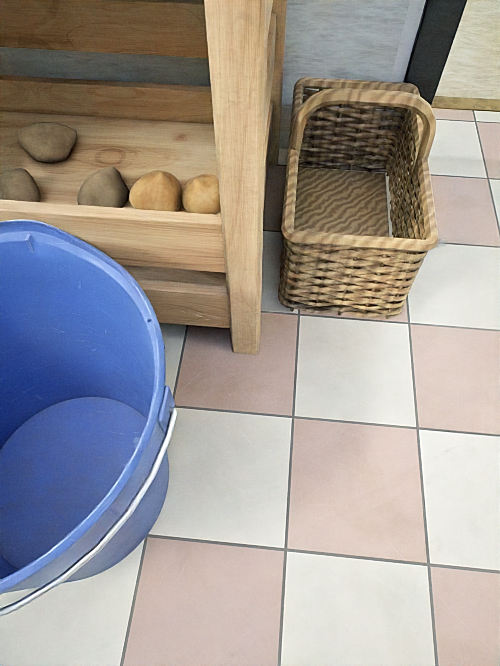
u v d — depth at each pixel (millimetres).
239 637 475
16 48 741
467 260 717
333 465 561
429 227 542
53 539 517
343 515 533
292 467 560
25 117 784
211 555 513
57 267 419
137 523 432
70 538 275
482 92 927
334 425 586
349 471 558
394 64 709
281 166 821
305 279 604
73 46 690
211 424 587
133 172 718
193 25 650
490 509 536
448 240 737
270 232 745
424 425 586
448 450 570
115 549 427
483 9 1084
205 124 775
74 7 645
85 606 489
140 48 683
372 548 516
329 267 575
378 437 578
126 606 489
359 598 492
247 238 443
